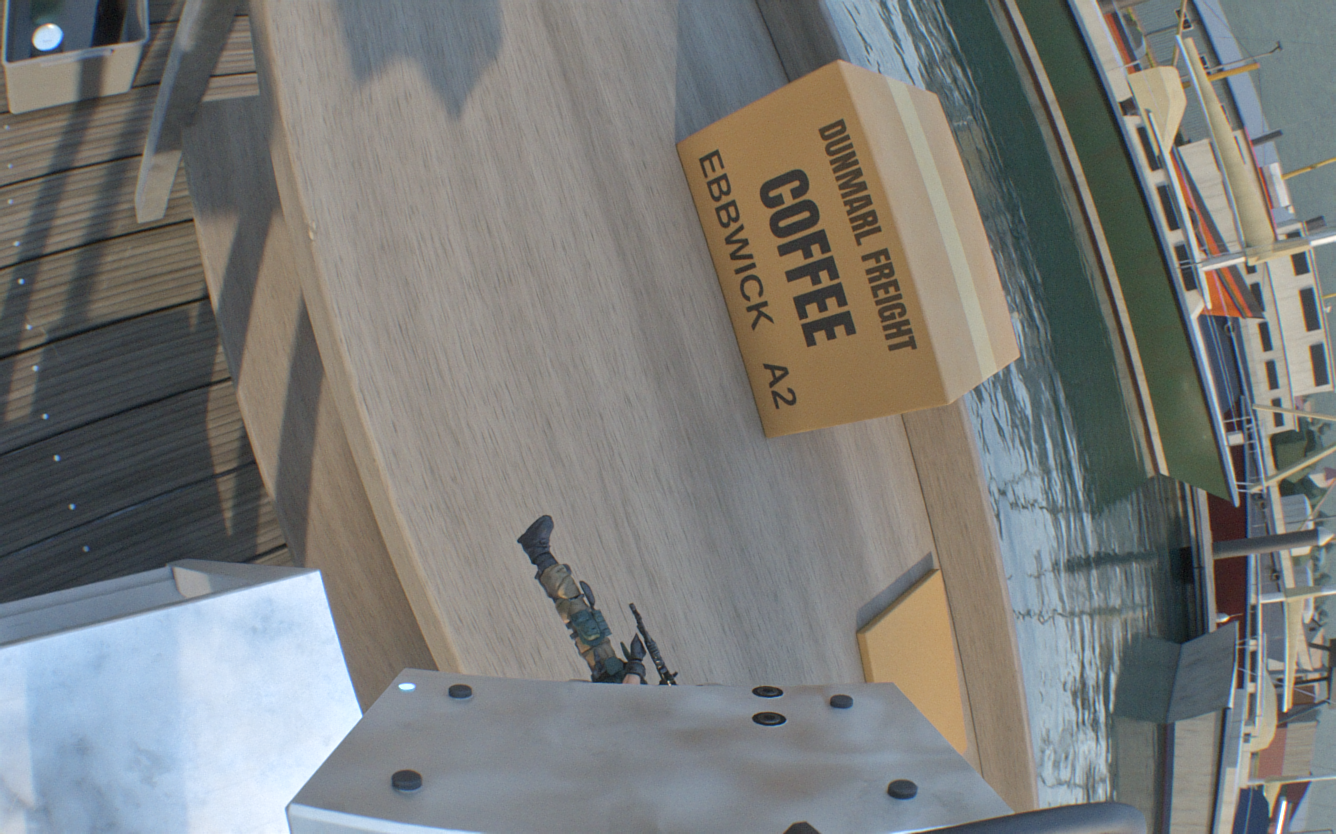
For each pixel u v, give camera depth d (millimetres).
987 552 811
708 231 627
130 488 904
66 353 844
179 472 969
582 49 562
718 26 714
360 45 413
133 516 901
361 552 875
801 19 754
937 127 627
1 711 233
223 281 784
